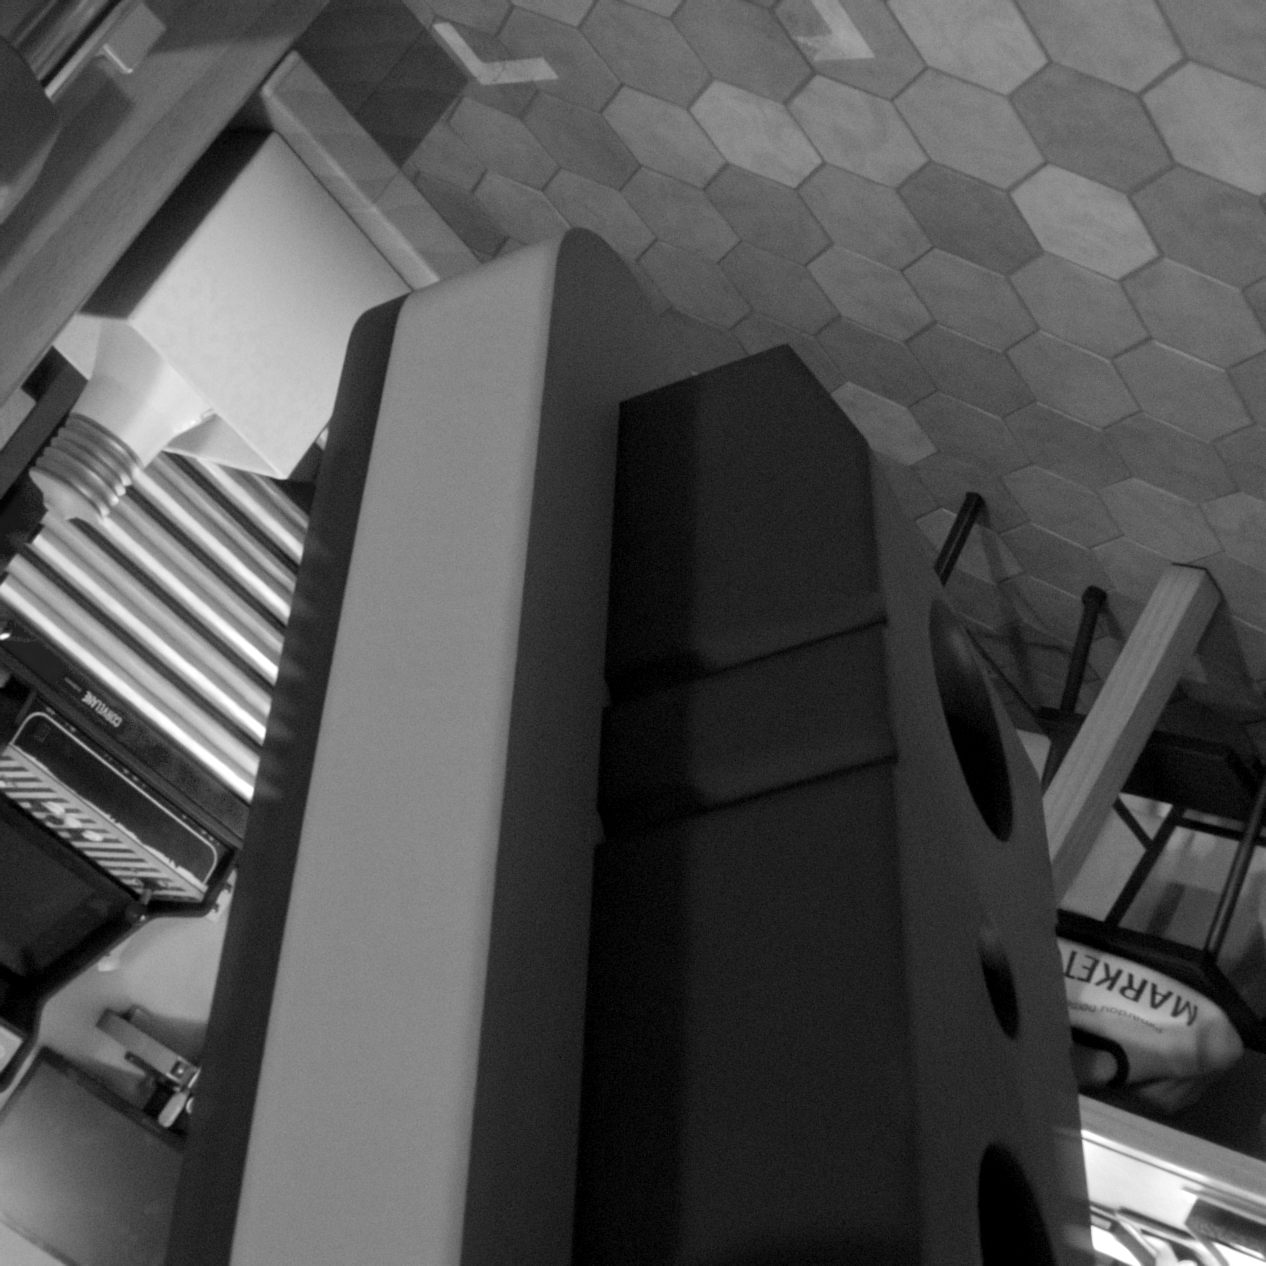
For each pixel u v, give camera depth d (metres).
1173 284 2.087
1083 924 2.622
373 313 0.057
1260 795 2.508
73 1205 3.218
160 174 0.520
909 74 2.034
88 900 2.963
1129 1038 2.542
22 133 0.220
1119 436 2.414
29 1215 3.201
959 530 2.738
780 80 2.172
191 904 2.927
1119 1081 2.543
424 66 0.617
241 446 0.600
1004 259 2.230
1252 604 2.577
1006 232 2.182
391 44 0.608
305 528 2.983
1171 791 2.646
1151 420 2.342
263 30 0.533
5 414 2.447
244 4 0.528
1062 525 2.692
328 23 0.592
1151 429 2.359
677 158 2.435
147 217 0.520
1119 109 1.893
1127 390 2.319
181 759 2.876
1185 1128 2.784
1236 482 2.354
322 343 0.580
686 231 2.579
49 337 0.507
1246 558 2.485
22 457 2.490
